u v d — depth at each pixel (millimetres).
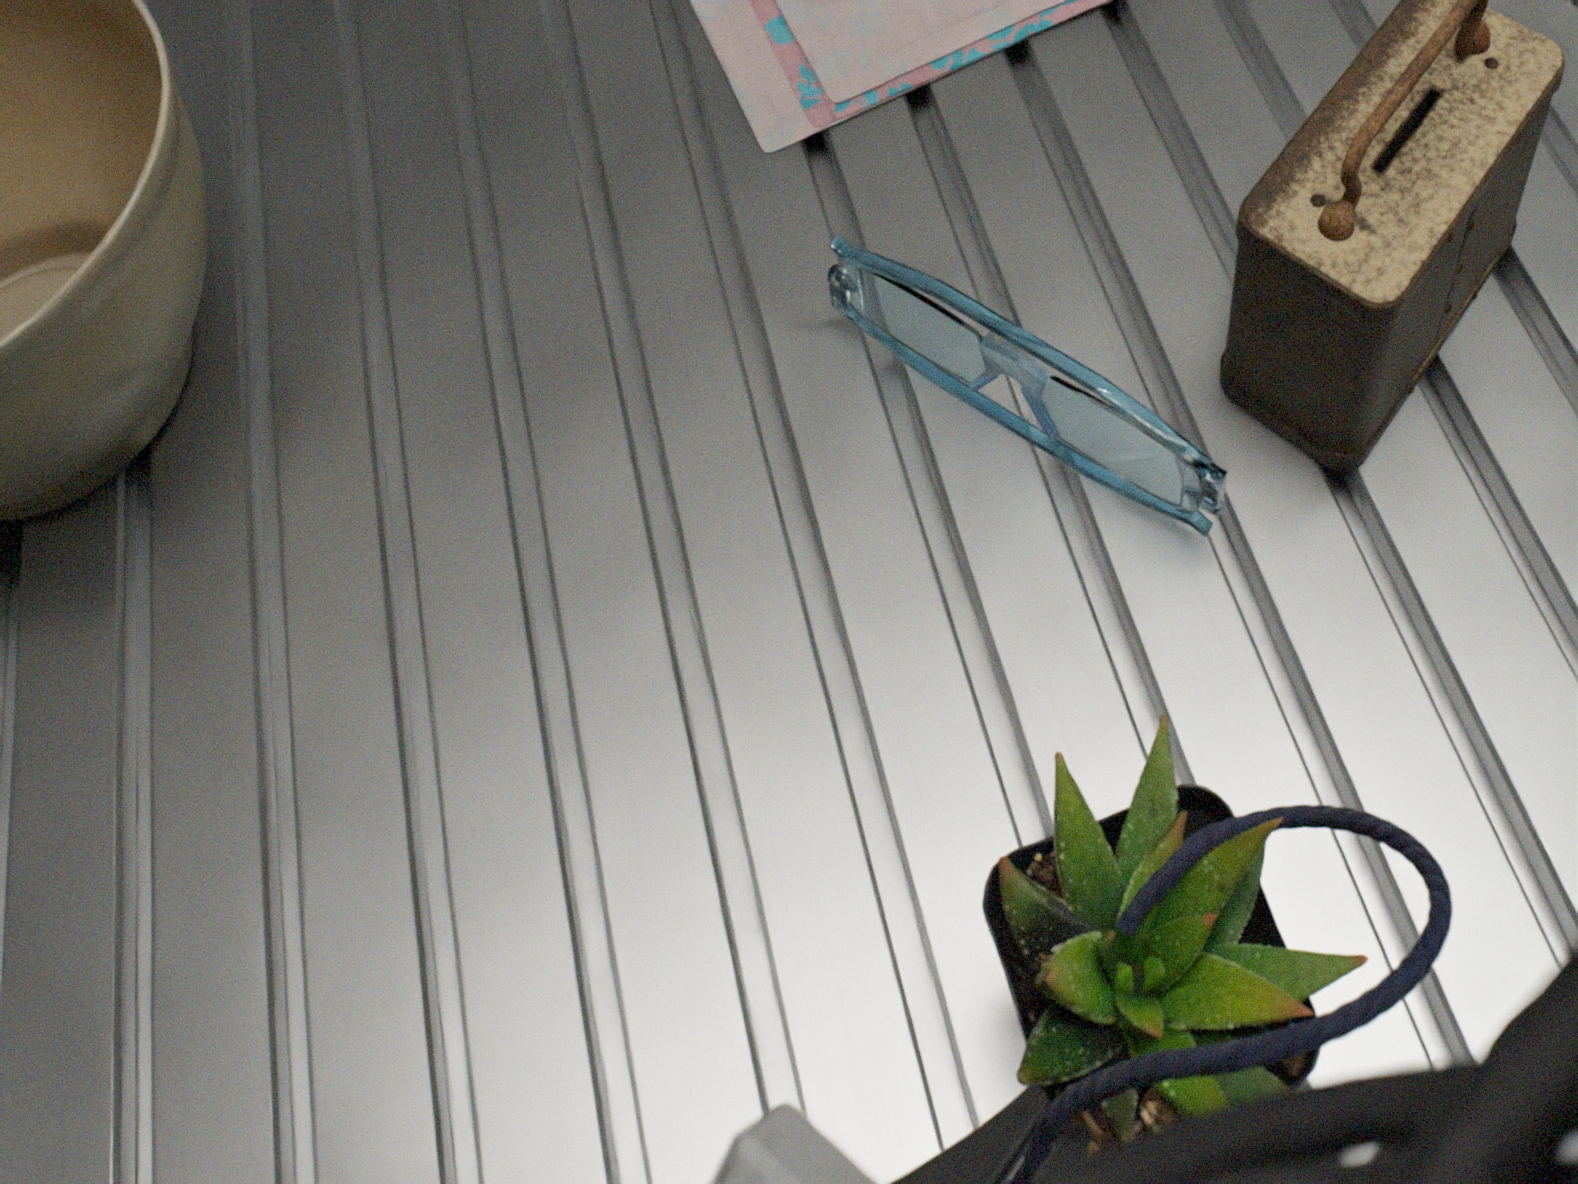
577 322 563
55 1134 429
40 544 530
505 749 479
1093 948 378
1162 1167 151
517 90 627
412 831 469
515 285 574
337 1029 439
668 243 580
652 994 438
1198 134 589
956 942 439
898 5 630
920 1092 419
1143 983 378
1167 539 501
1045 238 568
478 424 543
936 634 489
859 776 479
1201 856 400
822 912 446
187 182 503
